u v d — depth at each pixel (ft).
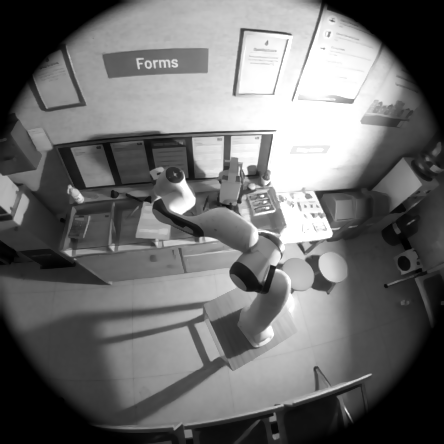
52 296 6.005
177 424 3.326
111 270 5.317
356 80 3.665
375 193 6.514
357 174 6.462
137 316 6.008
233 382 5.352
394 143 5.381
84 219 4.271
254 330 2.657
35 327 5.473
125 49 2.773
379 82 3.724
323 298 6.688
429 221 6.705
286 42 3.004
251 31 2.804
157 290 6.437
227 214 2.199
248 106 3.974
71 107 3.301
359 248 7.726
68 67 2.747
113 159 4.343
